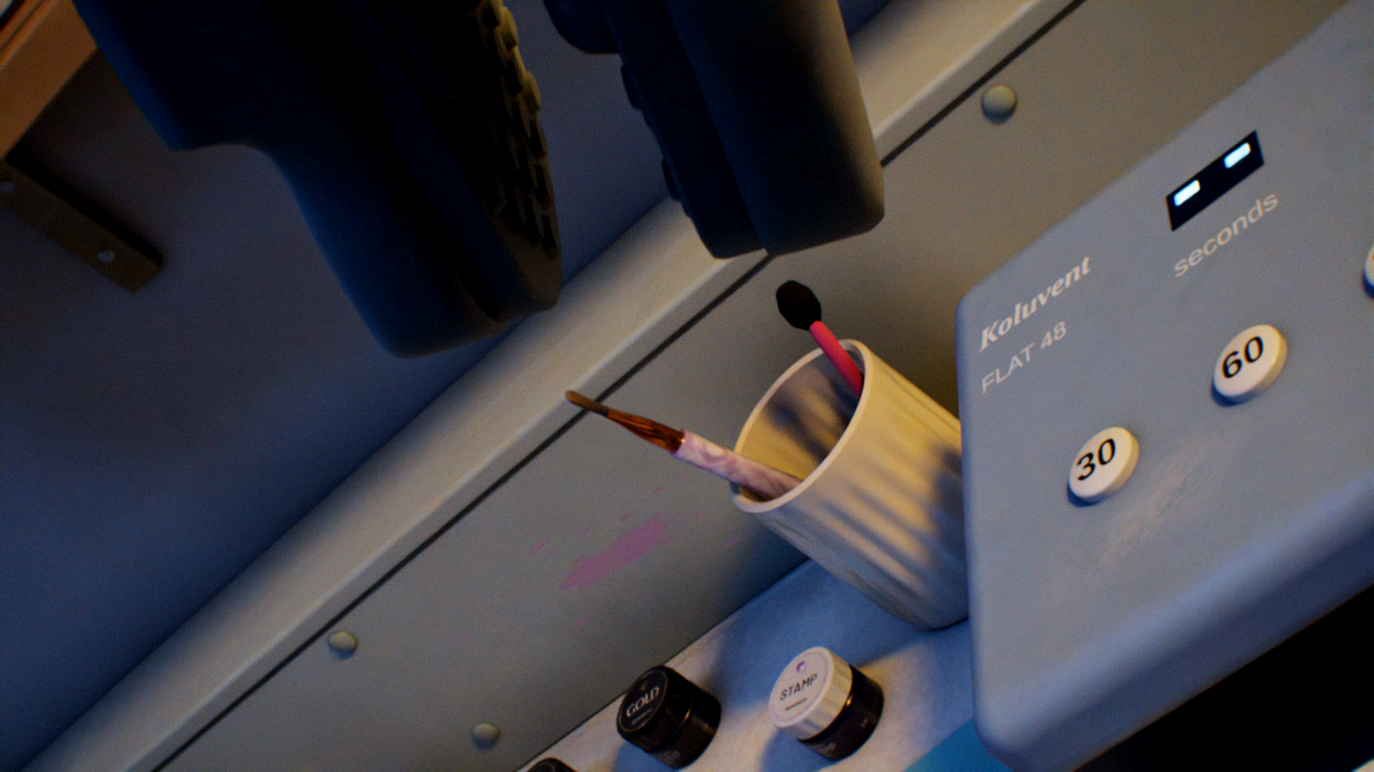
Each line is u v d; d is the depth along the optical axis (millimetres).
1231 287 616
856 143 132
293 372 970
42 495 1020
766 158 129
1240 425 579
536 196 147
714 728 898
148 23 114
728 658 924
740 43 122
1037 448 645
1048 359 667
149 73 117
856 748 818
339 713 984
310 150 124
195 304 949
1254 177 636
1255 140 646
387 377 970
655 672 907
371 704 979
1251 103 658
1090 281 673
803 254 824
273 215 920
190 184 911
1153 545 580
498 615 943
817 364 824
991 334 699
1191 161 666
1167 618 564
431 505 908
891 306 837
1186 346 617
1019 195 805
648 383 864
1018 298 699
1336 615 646
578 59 870
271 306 948
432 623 947
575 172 902
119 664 1087
